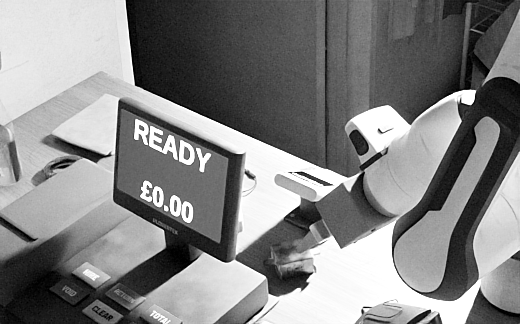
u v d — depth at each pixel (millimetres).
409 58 2792
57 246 1145
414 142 974
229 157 1065
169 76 3077
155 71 3112
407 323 1121
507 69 826
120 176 1168
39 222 1151
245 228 1336
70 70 1613
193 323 1096
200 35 2882
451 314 1226
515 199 959
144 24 3031
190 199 1113
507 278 1196
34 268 1117
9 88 1494
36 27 1504
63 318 1075
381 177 1021
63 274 1140
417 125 978
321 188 1281
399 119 1077
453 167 858
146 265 1173
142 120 1122
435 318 1137
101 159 1444
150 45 3063
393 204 1030
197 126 1546
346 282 1260
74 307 1093
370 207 1063
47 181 1226
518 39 826
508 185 955
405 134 1009
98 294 1118
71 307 1092
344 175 2846
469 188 855
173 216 1136
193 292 1141
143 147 1133
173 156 1110
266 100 2836
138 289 1134
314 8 2545
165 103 1598
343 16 2548
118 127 1148
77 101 1581
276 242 1316
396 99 2809
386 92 2738
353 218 1061
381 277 1275
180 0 2864
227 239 1102
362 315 1177
